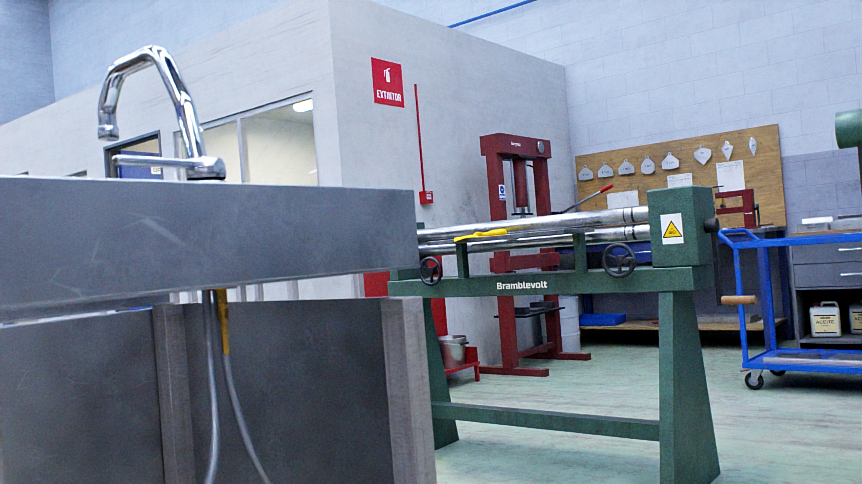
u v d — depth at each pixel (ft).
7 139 23.988
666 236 7.808
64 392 3.681
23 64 42.395
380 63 15.300
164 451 4.065
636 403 12.635
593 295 21.887
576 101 21.985
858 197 17.405
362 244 2.731
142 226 2.024
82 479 3.722
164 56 2.589
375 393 3.175
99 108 2.864
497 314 18.241
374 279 14.634
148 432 4.027
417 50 16.374
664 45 20.219
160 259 2.061
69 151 21.259
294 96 15.023
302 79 14.750
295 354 3.503
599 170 21.329
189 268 2.133
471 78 18.057
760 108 18.710
